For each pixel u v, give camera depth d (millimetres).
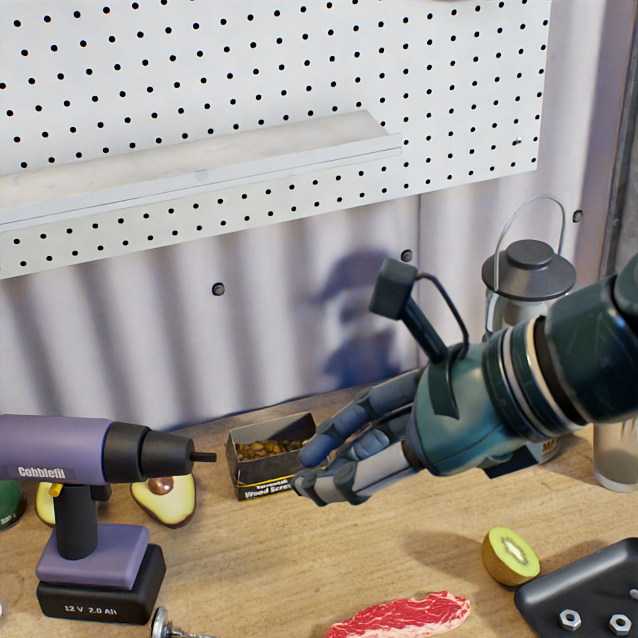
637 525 944
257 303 1050
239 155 857
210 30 837
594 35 1007
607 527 944
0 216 772
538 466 1020
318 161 833
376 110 932
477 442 446
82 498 813
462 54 926
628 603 865
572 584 883
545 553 922
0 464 780
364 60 898
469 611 865
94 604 867
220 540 962
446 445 450
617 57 1020
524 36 936
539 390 428
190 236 948
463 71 937
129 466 767
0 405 1022
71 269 974
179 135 884
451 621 853
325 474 502
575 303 426
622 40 1008
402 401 516
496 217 1085
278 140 879
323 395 1142
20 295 962
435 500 989
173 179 801
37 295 960
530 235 1132
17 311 978
